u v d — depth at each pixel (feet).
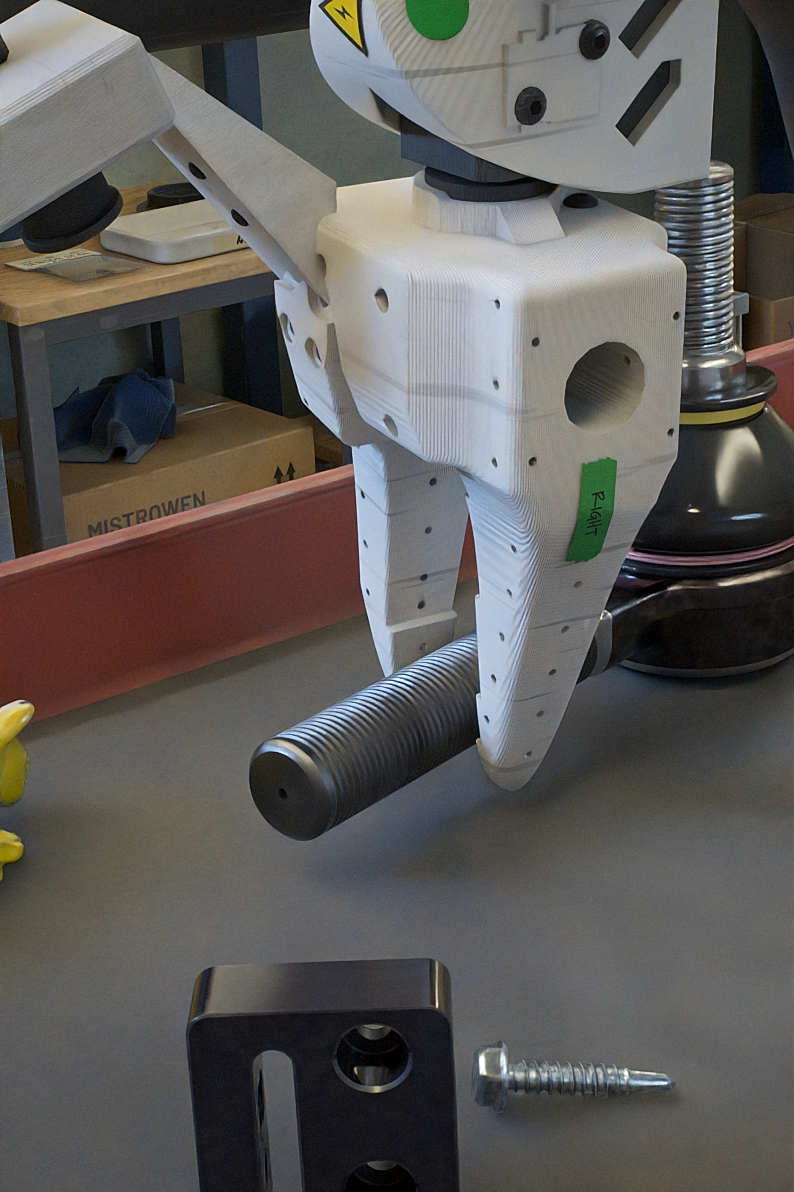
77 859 1.321
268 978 0.961
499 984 1.171
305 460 7.680
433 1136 0.956
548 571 1.199
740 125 10.102
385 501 1.335
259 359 8.552
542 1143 1.042
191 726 1.484
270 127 8.611
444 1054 0.942
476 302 1.141
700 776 1.380
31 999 1.180
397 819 1.348
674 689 1.500
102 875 1.301
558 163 1.175
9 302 6.712
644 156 1.212
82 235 1.176
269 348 8.566
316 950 1.212
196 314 8.626
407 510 1.344
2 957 1.221
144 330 8.505
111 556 1.527
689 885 1.257
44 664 1.517
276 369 8.611
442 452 1.183
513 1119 1.061
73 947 1.228
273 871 1.296
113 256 7.201
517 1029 1.132
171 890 1.281
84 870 1.308
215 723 1.486
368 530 1.368
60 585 1.509
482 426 1.164
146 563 1.546
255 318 8.493
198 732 1.475
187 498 7.406
